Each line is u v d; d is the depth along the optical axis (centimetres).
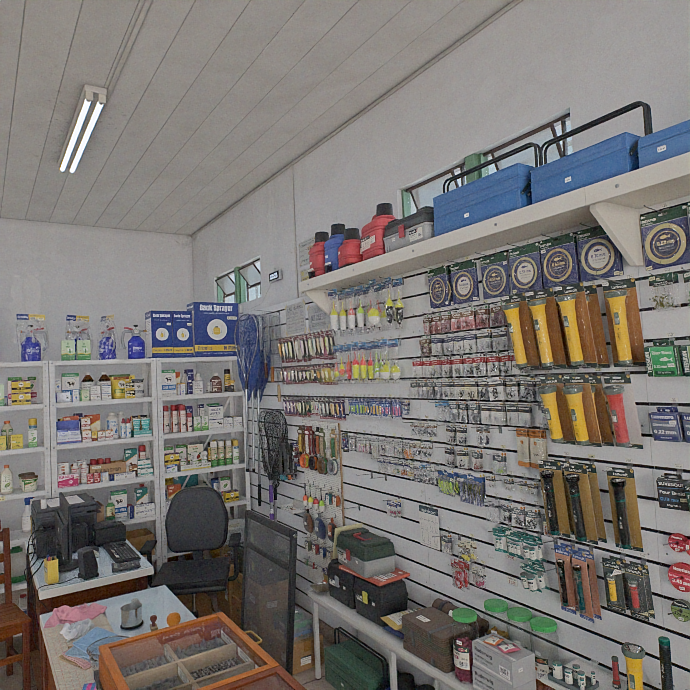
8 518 513.3
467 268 264.5
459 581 268.5
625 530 198.0
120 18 245.5
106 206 505.6
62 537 310.9
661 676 182.5
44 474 428.5
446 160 283.3
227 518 412.6
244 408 487.5
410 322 305.5
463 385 268.6
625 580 202.9
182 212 534.4
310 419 399.6
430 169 293.4
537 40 236.5
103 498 557.4
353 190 353.6
